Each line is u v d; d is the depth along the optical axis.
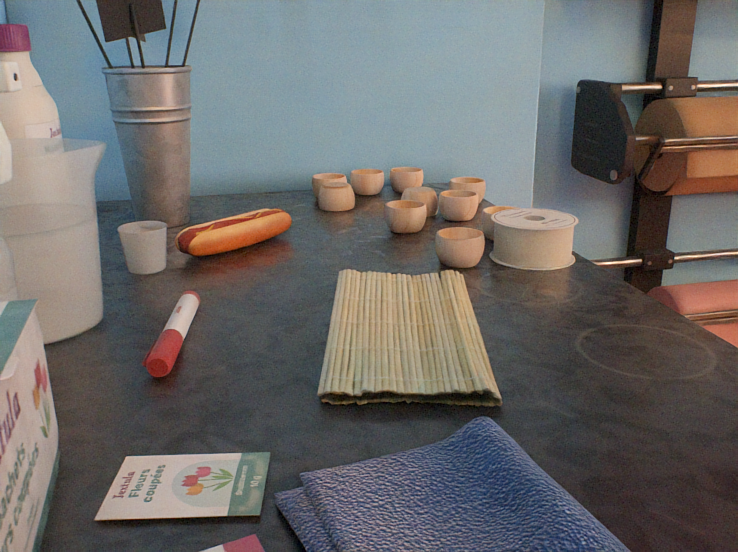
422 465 0.371
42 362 0.373
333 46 1.043
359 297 0.621
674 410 0.446
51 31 0.960
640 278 1.539
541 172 1.445
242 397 0.468
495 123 1.131
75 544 0.334
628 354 0.524
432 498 0.350
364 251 0.779
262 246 0.802
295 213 0.949
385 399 0.457
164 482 0.373
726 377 0.487
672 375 0.491
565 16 1.355
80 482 0.381
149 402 0.463
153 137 0.837
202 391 0.477
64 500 0.366
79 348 0.545
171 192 0.870
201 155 1.052
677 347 0.534
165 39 0.993
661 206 1.494
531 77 1.120
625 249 1.543
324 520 0.331
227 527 0.345
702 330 0.564
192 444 0.415
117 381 0.492
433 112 1.105
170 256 0.770
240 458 0.396
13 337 0.326
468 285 0.671
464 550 0.316
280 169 1.083
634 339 0.549
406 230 0.839
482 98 1.114
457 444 0.387
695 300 1.408
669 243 1.561
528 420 0.436
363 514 0.335
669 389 0.472
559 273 0.701
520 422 0.434
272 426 0.433
